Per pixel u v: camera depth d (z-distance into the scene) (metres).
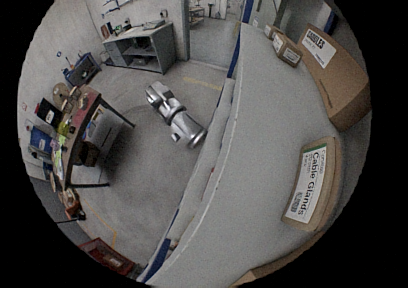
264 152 0.075
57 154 0.327
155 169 1.152
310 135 0.077
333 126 0.076
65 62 1.042
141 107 1.589
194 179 0.357
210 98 1.665
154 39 1.249
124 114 1.527
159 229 0.704
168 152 1.267
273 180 0.061
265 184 0.060
